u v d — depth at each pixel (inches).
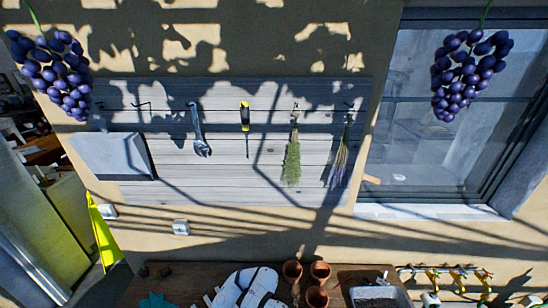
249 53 27.54
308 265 48.09
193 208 41.33
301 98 29.44
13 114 153.93
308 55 27.46
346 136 28.76
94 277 80.24
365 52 27.17
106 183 38.80
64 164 122.47
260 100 29.70
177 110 30.99
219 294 30.87
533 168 37.82
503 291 53.24
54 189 74.27
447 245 45.22
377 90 29.47
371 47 26.88
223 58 27.92
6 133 154.50
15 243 58.07
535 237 43.36
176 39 26.97
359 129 31.55
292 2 24.76
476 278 50.86
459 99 12.63
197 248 47.42
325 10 25.07
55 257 71.26
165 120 31.49
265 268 29.17
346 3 24.70
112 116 31.35
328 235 44.36
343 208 40.47
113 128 32.31
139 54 27.93
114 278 79.88
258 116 30.87
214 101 29.91
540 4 27.45
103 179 35.15
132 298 41.80
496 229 42.54
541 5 28.09
